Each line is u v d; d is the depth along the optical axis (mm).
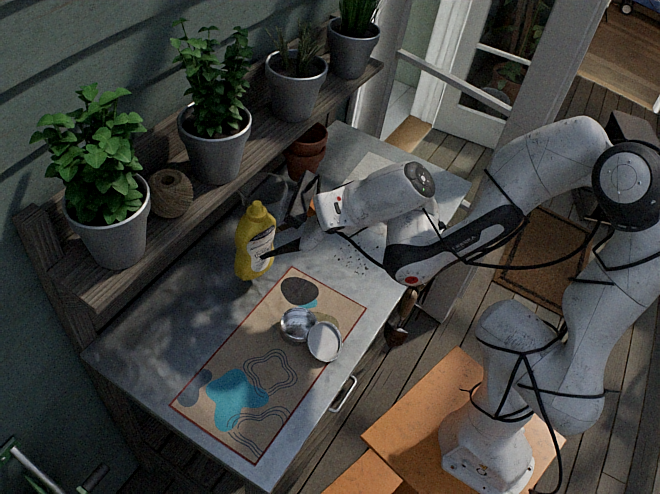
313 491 1675
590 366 711
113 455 1432
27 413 982
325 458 1758
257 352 1040
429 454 1022
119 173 679
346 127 1594
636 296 662
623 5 5568
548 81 1326
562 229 2716
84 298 768
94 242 737
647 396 2081
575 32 1200
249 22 1046
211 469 1407
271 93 1098
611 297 677
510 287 2389
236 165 956
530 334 777
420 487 974
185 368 995
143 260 833
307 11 1242
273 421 948
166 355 1007
